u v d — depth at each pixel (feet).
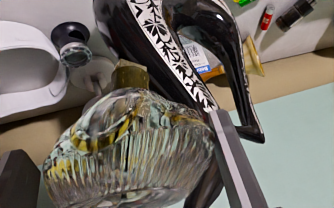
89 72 1.558
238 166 0.385
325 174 1.720
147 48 0.802
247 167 0.382
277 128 1.854
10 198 0.396
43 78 1.533
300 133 1.856
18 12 1.203
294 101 1.994
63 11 1.275
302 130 1.871
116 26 0.828
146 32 0.815
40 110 1.718
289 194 1.623
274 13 1.822
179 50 0.832
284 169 1.703
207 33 1.102
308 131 1.873
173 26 0.898
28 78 1.495
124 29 0.820
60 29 1.322
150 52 0.800
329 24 2.159
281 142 1.801
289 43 2.158
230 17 1.096
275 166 1.706
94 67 1.543
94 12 0.900
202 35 1.113
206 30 1.097
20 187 0.424
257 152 1.741
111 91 0.553
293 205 1.591
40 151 1.646
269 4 1.735
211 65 2.008
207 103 0.777
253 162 1.702
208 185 0.654
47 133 1.710
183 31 1.073
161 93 0.798
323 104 2.014
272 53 2.179
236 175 0.374
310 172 1.715
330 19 2.111
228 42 1.074
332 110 1.995
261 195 0.351
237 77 0.980
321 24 2.118
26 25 1.246
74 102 1.776
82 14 1.321
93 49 1.506
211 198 0.643
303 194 1.634
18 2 1.170
